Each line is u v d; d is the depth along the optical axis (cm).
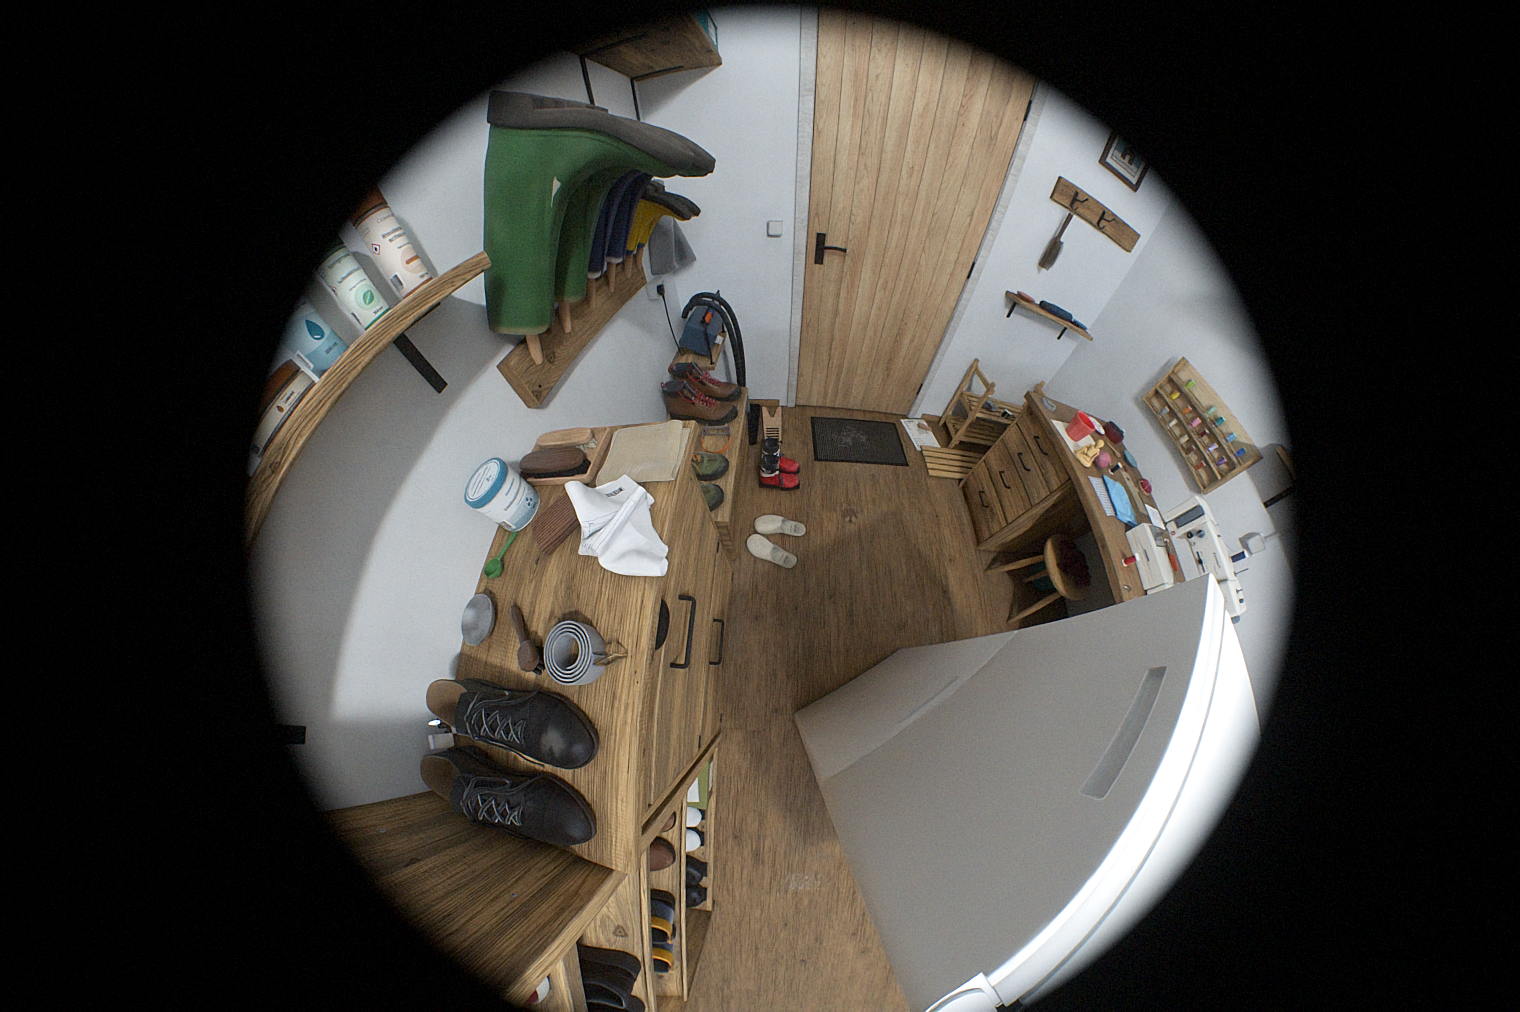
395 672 18.7
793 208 74.5
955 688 47.4
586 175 16.1
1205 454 36.4
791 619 123.9
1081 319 81.7
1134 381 66.1
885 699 66.3
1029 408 91.2
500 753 25.2
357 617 14.4
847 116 38.0
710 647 84.2
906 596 127.2
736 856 78.6
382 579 18.8
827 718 76.8
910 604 125.5
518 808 18.7
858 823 25.0
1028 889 6.8
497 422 38.5
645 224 48.9
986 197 52.6
